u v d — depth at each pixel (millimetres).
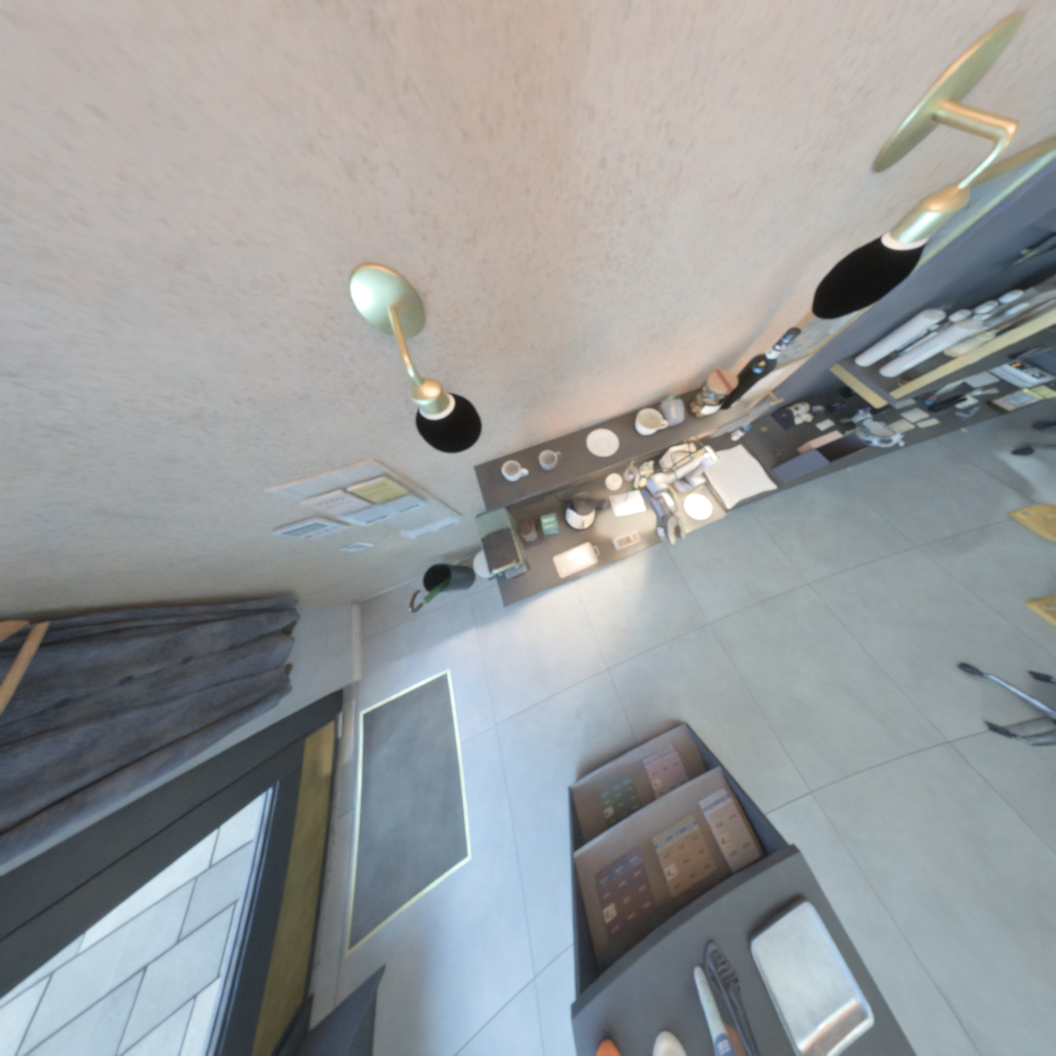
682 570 2054
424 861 1552
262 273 325
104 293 319
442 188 310
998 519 2170
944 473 2311
